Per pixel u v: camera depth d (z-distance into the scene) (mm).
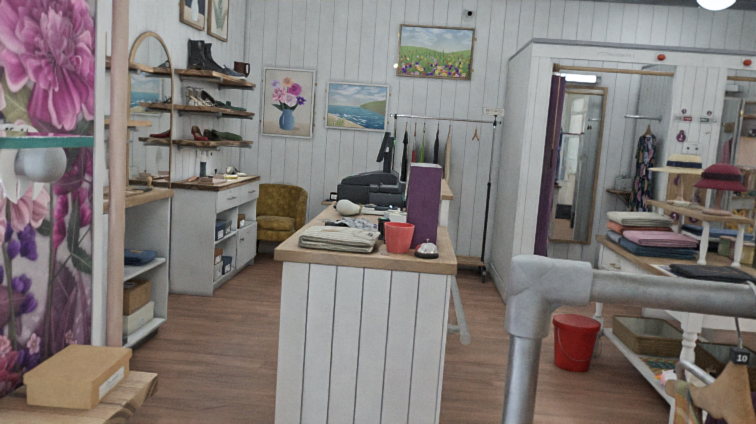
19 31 825
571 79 6042
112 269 988
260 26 6251
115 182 971
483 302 5146
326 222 2561
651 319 3888
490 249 6355
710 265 2919
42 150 682
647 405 3294
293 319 2115
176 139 4727
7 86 810
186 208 4687
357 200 3506
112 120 960
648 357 3482
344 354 2117
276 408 2156
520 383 652
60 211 953
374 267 2069
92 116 1024
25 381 819
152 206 3774
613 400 3328
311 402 2145
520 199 4996
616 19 6012
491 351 3965
